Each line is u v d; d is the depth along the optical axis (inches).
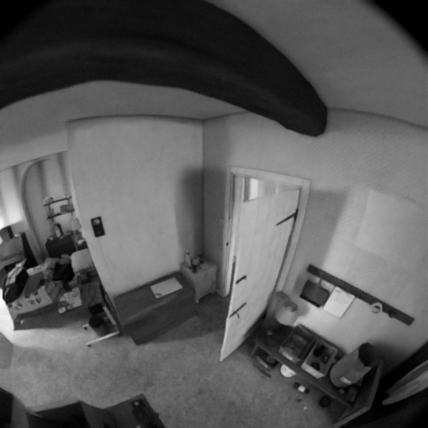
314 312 53.76
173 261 94.56
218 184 79.61
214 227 91.53
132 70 9.40
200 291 96.29
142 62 8.27
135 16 4.65
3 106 4.91
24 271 69.67
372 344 32.28
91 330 72.02
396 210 25.21
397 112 14.38
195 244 100.95
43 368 39.97
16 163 70.97
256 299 56.94
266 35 11.01
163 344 72.14
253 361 63.26
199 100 43.61
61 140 63.62
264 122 50.42
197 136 75.39
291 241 56.41
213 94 18.55
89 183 53.16
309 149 41.91
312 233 49.46
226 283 98.57
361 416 16.76
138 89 30.20
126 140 56.10
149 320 69.83
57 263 87.23
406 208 22.46
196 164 81.45
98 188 56.26
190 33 7.70
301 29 7.82
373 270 33.50
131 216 69.84
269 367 56.69
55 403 12.40
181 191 81.91
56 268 84.49
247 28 9.70
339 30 5.09
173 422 36.41
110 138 51.74
